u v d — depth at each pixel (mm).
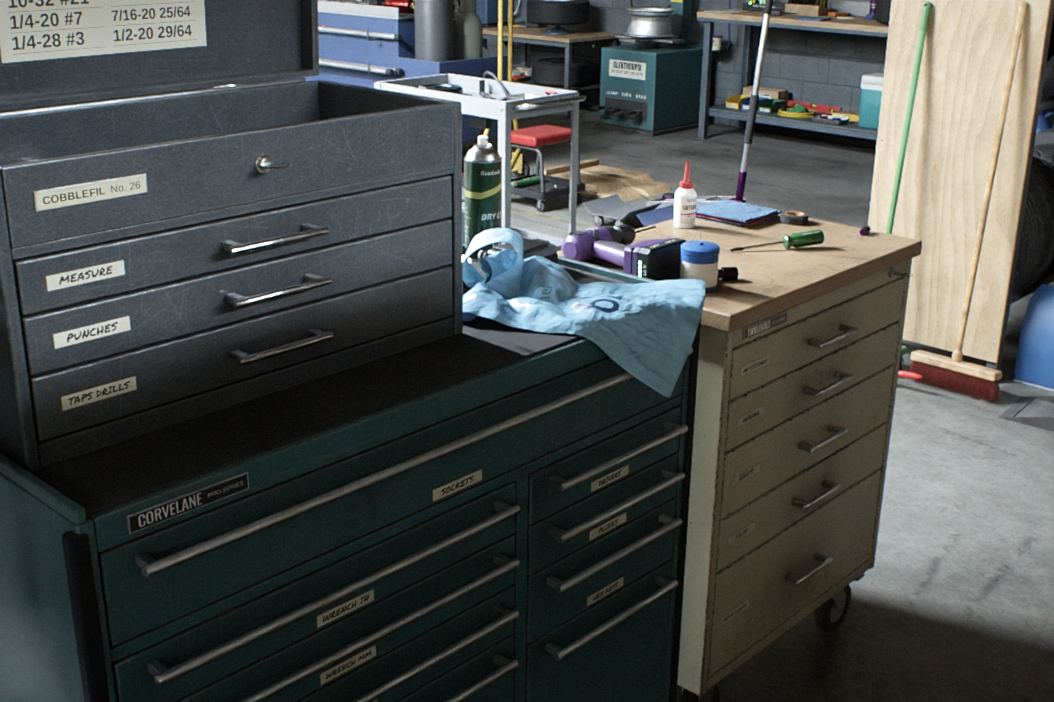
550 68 9741
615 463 1825
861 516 2653
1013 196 4089
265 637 1440
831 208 6835
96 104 1596
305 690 1511
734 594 2306
